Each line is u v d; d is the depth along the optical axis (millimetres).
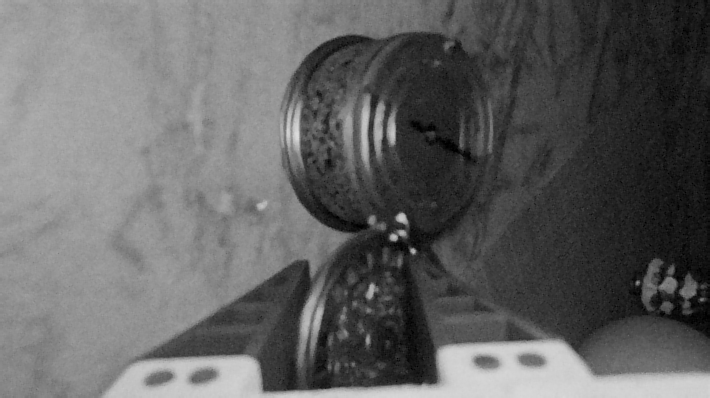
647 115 357
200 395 73
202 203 146
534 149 264
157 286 140
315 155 155
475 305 109
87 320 128
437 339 87
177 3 137
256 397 62
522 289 264
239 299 116
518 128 252
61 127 121
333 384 135
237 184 153
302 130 157
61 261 124
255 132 156
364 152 139
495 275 246
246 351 86
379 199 144
